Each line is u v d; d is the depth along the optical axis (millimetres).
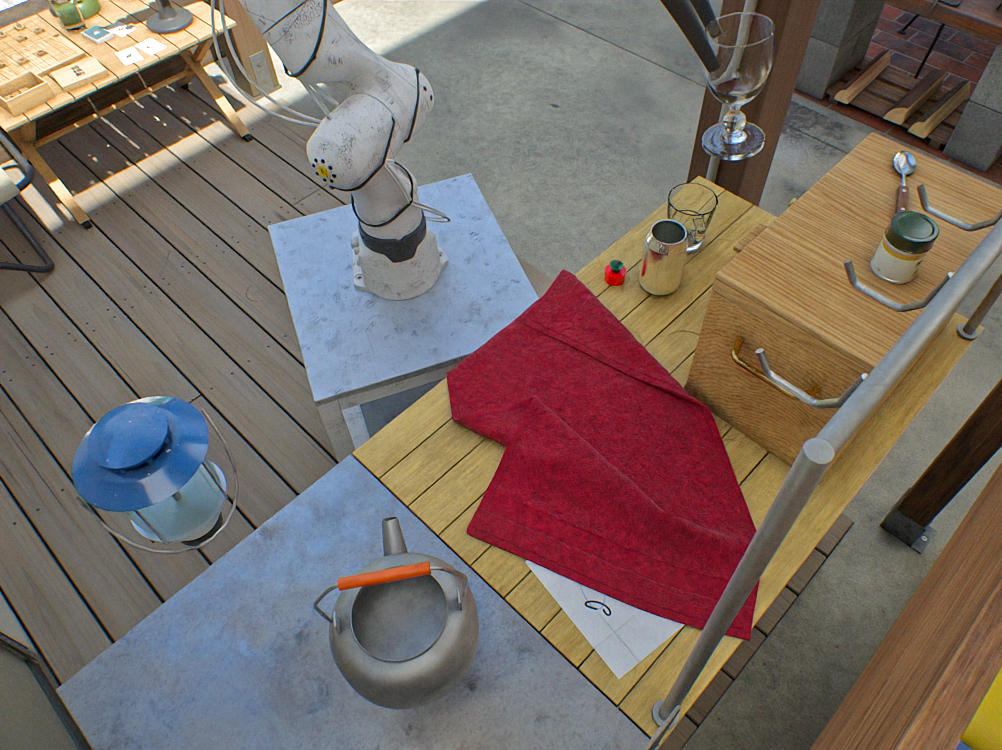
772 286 896
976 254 482
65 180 2612
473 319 1390
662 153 2637
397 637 785
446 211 1570
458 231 1533
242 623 919
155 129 2777
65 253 2390
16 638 1563
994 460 1876
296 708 859
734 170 1443
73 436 1971
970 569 499
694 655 659
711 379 1042
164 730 848
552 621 912
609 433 1065
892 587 1689
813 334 857
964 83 2660
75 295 2278
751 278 905
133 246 2402
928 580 640
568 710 851
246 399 2031
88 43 2355
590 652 890
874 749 394
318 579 951
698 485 1013
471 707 855
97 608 1692
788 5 1178
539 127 2744
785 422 984
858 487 1011
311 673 882
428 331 1375
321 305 1419
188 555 1764
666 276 1182
